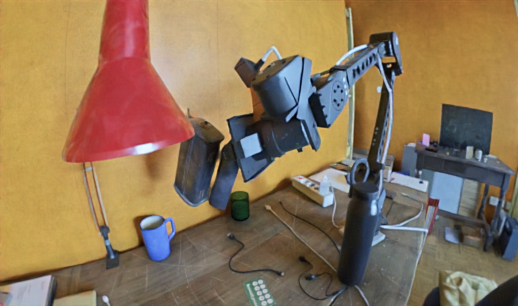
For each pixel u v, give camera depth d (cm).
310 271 45.5
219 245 57.1
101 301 31.1
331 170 116.9
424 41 167.1
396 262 41.9
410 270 37.7
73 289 30.6
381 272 40.3
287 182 104.1
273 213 74.5
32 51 24.3
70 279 33.0
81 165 40.6
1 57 16.0
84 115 14.2
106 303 31.1
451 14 125.0
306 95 25.2
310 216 70.7
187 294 39.0
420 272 106.5
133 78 17.1
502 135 97.1
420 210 62.6
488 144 94.6
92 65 39.0
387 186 88.4
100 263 42.6
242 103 77.0
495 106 101.7
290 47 91.7
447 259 105.4
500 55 81.3
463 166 111.0
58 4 26.5
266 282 43.3
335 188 92.4
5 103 20.1
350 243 37.3
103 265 42.2
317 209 75.0
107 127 14.3
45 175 32.4
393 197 75.2
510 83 76.7
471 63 120.2
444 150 138.9
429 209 141.7
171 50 54.7
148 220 52.0
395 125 224.8
